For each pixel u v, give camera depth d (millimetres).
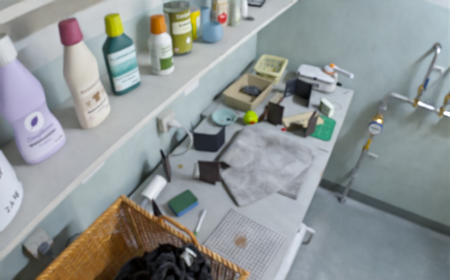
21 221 461
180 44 871
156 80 802
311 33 1588
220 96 1575
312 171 1203
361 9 1372
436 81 1377
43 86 658
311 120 1285
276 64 1759
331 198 2185
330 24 1502
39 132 539
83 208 928
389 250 1847
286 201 1092
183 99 1283
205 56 907
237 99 1443
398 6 1268
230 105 1508
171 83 791
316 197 2193
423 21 1245
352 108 1739
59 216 836
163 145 1263
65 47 537
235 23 1077
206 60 888
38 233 748
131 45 696
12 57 438
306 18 1548
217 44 971
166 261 646
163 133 1232
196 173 1181
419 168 1729
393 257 1806
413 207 1930
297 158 1229
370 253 1838
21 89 471
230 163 1179
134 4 833
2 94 451
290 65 1778
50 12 601
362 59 1528
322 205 2139
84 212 938
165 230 732
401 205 1976
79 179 550
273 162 1212
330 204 2145
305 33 1605
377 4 1316
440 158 1610
